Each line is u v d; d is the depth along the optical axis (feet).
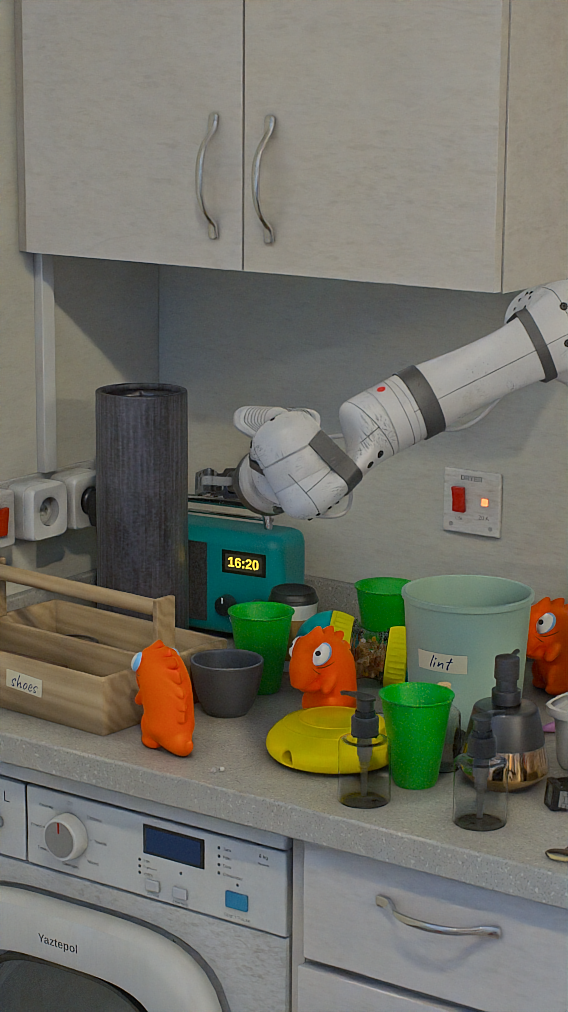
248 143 8.644
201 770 8.102
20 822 8.713
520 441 9.399
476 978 7.508
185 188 8.862
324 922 7.850
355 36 8.273
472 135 8.060
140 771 8.132
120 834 8.411
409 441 7.039
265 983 8.141
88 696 8.482
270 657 8.946
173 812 8.234
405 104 8.201
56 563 10.032
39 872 8.720
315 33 8.373
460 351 7.069
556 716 8.049
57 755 8.363
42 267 9.599
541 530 9.418
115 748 8.338
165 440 9.281
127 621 9.296
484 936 7.425
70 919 8.499
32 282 9.637
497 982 7.461
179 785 8.033
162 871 8.320
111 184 9.079
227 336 10.202
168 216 8.938
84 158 9.137
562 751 8.102
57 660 9.088
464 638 8.258
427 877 7.551
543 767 7.890
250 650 8.935
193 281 10.259
